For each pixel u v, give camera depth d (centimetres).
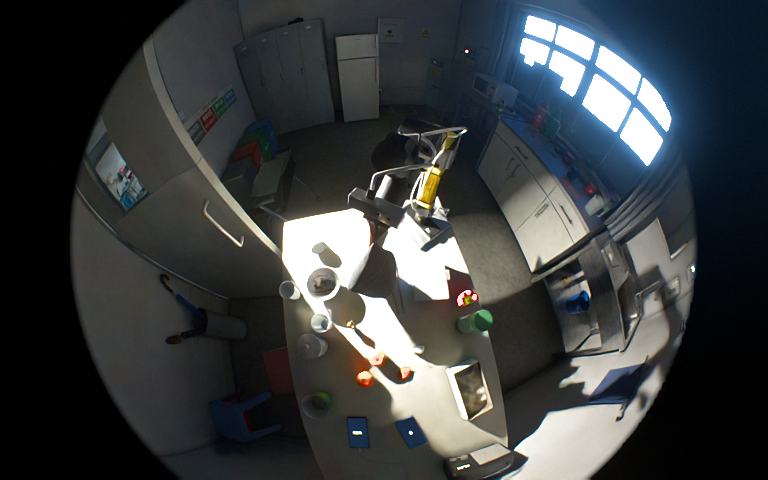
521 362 116.0
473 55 149.4
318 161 221.7
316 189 198.7
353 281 59.3
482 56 139.9
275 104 210.5
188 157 29.6
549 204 113.1
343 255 82.4
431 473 36.1
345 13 131.5
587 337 104.0
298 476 39.0
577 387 52.0
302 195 195.1
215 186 42.3
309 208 186.6
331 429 48.2
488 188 201.0
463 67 180.2
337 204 188.5
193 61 53.0
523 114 152.2
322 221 90.5
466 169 217.4
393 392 56.8
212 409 56.2
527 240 146.2
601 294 69.4
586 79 53.9
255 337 126.7
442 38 183.4
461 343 65.0
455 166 219.0
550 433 32.7
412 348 64.9
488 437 43.1
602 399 22.5
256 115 217.3
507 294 145.6
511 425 59.1
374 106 247.8
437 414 51.7
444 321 69.5
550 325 128.2
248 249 75.3
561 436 25.2
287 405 102.1
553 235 114.3
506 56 119.0
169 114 17.5
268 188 117.4
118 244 30.0
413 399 55.3
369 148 232.7
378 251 46.5
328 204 188.7
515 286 148.7
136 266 44.4
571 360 89.2
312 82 199.0
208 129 114.5
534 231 135.6
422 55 215.7
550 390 71.1
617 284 59.9
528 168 126.0
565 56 59.2
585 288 117.6
